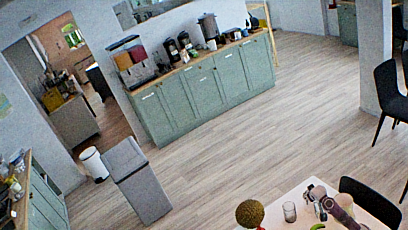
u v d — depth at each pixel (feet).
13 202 7.749
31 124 10.315
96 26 9.458
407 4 11.179
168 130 12.171
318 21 16.747
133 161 8.136
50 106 13.705
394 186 7.664
